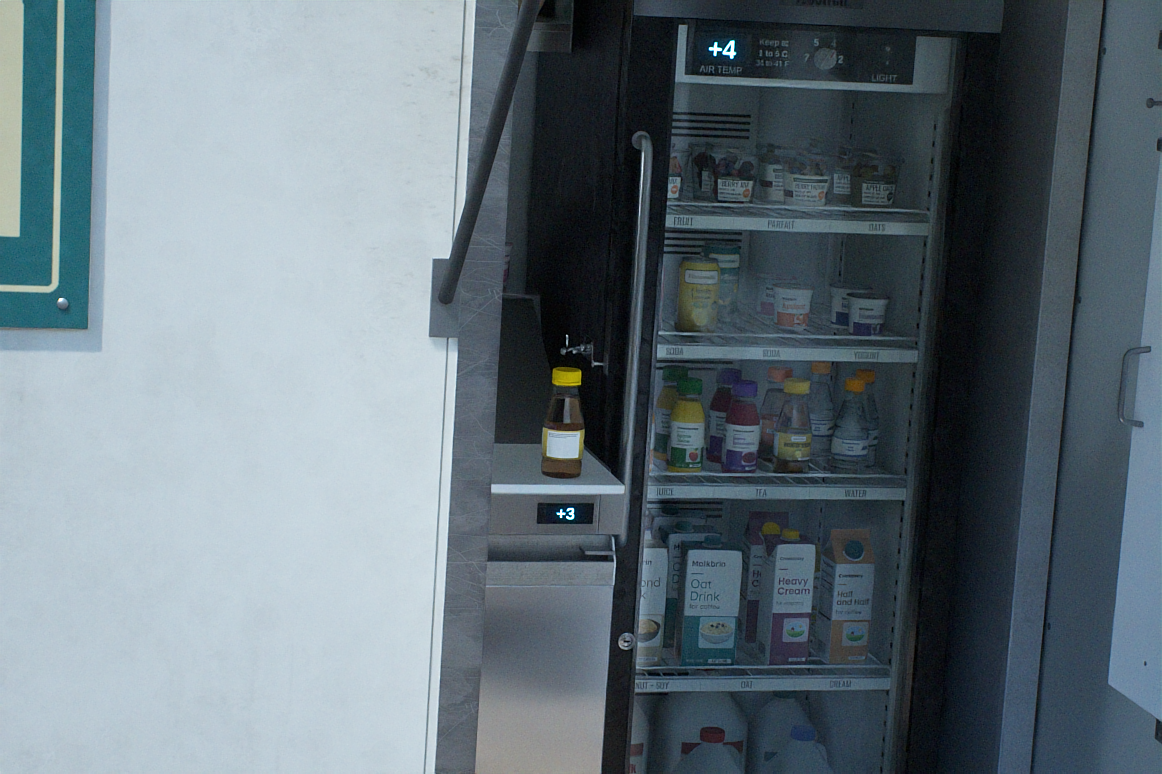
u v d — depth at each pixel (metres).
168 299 2.599
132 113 2.559
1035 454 4.153
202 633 2.668
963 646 4.398
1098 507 4.037
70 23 2.523
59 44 2.524
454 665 2.730
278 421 2.646
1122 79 3.986
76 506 2.616
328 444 2.662
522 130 4.517
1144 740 3.874
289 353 2.636
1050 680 4.199
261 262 2.613
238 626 2.675
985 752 4.300
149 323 2.599
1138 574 3.488
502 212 2.654
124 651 2.654
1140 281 3.912
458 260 2.591
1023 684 4.221
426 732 2.740
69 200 2.552
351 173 2.617
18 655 2.630
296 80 2.588
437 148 2.631
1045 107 4.114
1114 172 4.006
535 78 4.506
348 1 2.585
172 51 2.556
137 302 2.593
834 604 4.281
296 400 2.646
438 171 2.636
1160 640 3.423
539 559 3.766
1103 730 4.009
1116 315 3.988
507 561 3.719
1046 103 4.111
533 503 3.698
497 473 3.752
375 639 2.710
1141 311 3.907
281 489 2.659
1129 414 3.939
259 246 2.609
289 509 2.665
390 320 2.652
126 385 2.605
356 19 2.590
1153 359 3.456
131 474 2.622
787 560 4.232
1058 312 4.117
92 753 2.665
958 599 4.422
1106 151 4.035
